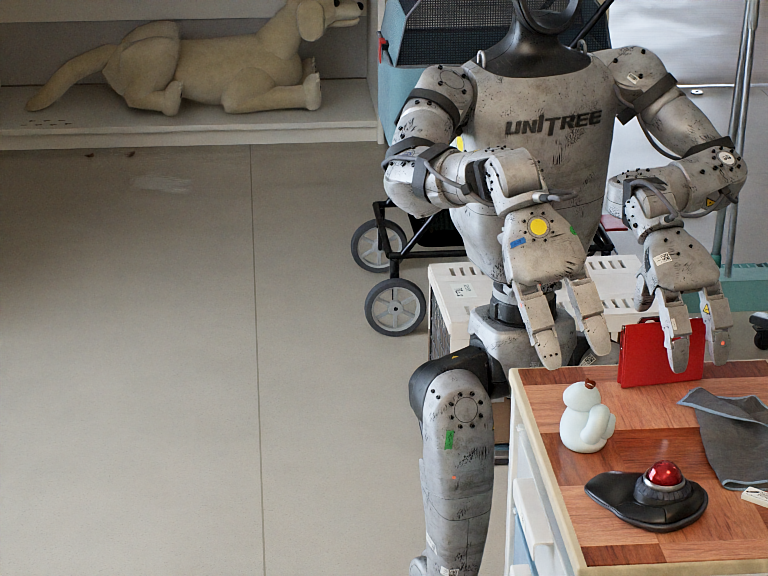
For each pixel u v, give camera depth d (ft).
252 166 16.641
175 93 17.101
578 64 6.938
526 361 7.331
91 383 12.263
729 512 5.686
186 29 18.208
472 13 12.156
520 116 6.811
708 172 6.724
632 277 11.482
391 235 14.959
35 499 10.752
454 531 7.410
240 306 13.531
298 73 17.496
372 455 11.293
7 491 10.843
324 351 12.770
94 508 10.653
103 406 11.932
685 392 6.503
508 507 6.924
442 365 7.369
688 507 5.586
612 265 11.863
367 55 18.342
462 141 6.973
